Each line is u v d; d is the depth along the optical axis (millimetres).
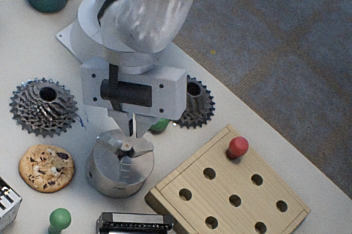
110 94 863
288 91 1911
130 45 774
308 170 1187
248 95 1867
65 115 1104
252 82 1891
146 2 735
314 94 1932
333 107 1930
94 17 1099
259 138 1190
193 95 1140
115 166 1035
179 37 1895
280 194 1113
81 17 1113
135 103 857
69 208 1050
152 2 735
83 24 1108
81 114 1124
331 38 2050
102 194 1072
